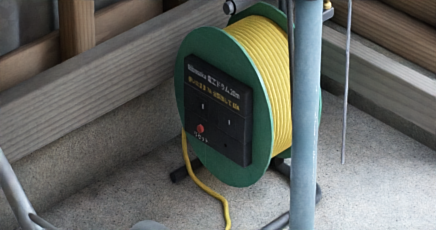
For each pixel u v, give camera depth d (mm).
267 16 2236
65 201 2302
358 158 2414
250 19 2236
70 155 2284
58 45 2270
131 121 2371
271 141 2136
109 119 2328
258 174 2185
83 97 2155
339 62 2268
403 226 2246
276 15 2218
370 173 2375
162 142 2449
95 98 2175
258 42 2180
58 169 2273
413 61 2427
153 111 2406
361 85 2244
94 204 2295
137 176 2365
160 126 2432
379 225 2249
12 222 2231
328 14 1825
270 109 2120
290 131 2203
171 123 2452
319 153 2427
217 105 2183
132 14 2379
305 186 1896
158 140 2440
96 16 2319
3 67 2195
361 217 2267
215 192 2310
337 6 2532
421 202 2303
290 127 2197
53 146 2248
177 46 2283
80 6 2214
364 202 2303
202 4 2309
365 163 2400
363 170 2382
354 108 2553
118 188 2335
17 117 2063
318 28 1799
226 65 2166
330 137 2470
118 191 2327
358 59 2232
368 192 2327
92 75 2155
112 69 2184
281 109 2164
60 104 2122
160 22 2255
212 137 2218
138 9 2386
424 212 2279
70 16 2219
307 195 1903
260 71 2146
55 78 2103
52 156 2254
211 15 2324
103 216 2267
